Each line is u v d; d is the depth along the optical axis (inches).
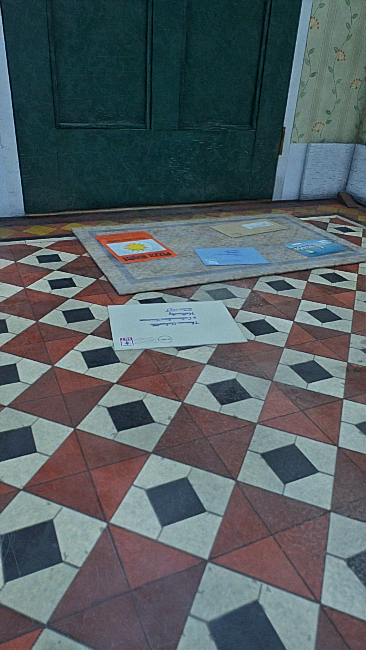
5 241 46.03
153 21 50.07
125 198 57.94
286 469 21.45
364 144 67.05
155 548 17.55
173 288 38.45
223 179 62.37
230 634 15.04
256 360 29.47
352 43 60.87
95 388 25.99
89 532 18.00
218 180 62.13
